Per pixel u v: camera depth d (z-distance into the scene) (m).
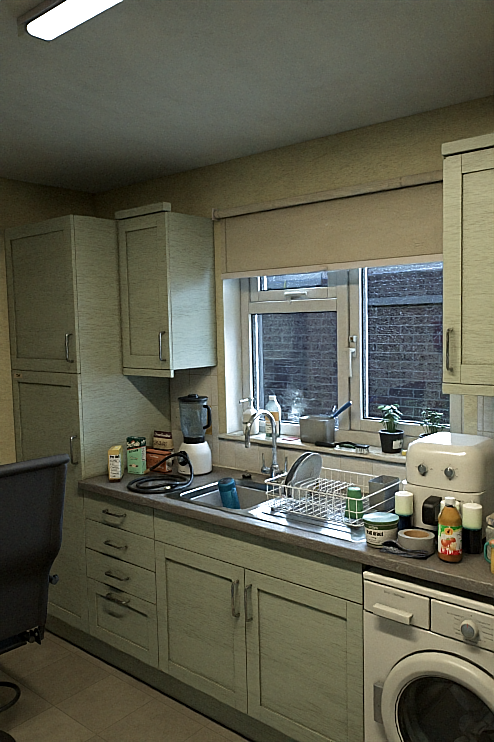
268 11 1.547
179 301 2.894
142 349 2.994
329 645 2.091
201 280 3.000
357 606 1.998
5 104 2.152
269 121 2.399
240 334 3.156
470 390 1.972
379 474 2.559
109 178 3.272
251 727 2.431
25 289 3.142
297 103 2.207
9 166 2.982
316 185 2.656
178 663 2.599
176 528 2.531
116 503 2.777
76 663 3.022
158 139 2.600
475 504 1.912
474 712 2.008
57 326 2.984
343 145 2.558
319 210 2.637
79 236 2.876
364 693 1.980
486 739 2.000
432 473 2.031
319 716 2.141
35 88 2.013
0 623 2.228
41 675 2.925
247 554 2.289
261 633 2.285
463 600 1.743
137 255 2.966
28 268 3.110
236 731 2.486
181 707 2.658
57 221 2.905
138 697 2.736
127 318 3.036
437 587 1.825
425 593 1.815
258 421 3.051
